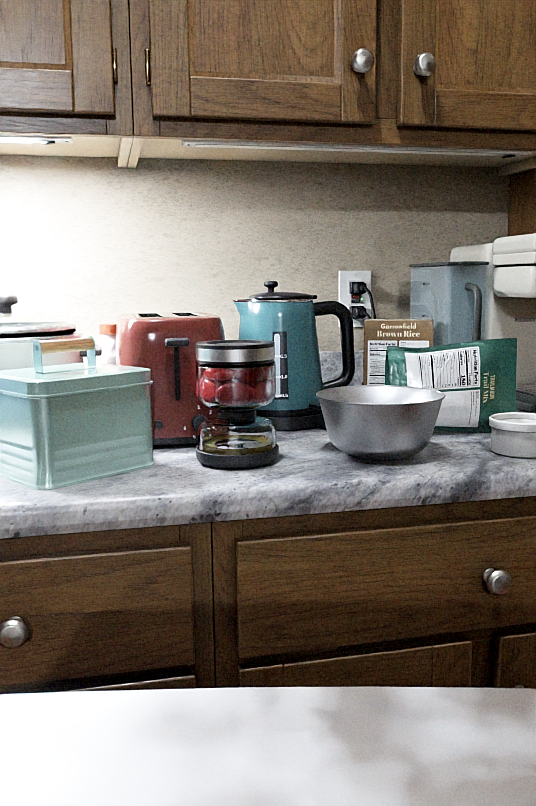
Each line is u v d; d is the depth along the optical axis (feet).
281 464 3.243
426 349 3.784
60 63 3.413
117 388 3.042
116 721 1.018
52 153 4.353
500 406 3.844
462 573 3.135
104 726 1.006
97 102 3.455
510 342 3.788
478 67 3.851
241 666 3.017
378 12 3.741
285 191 4.784
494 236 5.150
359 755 0.938
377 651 3.121
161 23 3.461
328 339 5.005
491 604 3.191
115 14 3.475
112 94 3.465
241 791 0.874
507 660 3.255
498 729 0.989
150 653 2.886
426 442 3.285
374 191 4.912
